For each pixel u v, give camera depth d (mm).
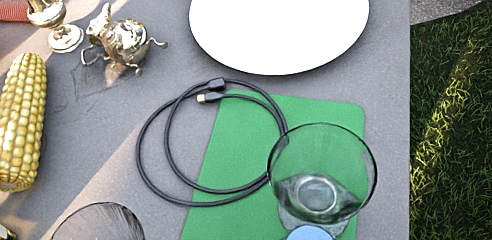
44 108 471
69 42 532
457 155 1296
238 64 467
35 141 432
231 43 512
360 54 481
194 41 521
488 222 1177
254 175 410
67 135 464
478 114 1366
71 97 493
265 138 431
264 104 449
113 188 422
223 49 492
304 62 463
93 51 531
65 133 466
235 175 412
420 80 1464
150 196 413
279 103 453
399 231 368
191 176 420
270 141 428
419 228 1189
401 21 502
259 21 525
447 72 1469
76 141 458
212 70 492
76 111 481
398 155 408
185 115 461
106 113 475
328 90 459
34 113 445
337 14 519
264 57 494
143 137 451
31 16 488
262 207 391
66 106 487
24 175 403
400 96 444
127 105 478
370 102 444
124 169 432
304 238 207
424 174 1274
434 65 1492
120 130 460
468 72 1460
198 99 459
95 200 417
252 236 377
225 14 540
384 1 523
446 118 1371
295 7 532
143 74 501
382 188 391
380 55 477
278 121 435
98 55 526
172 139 446
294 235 209
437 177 1265
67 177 435
